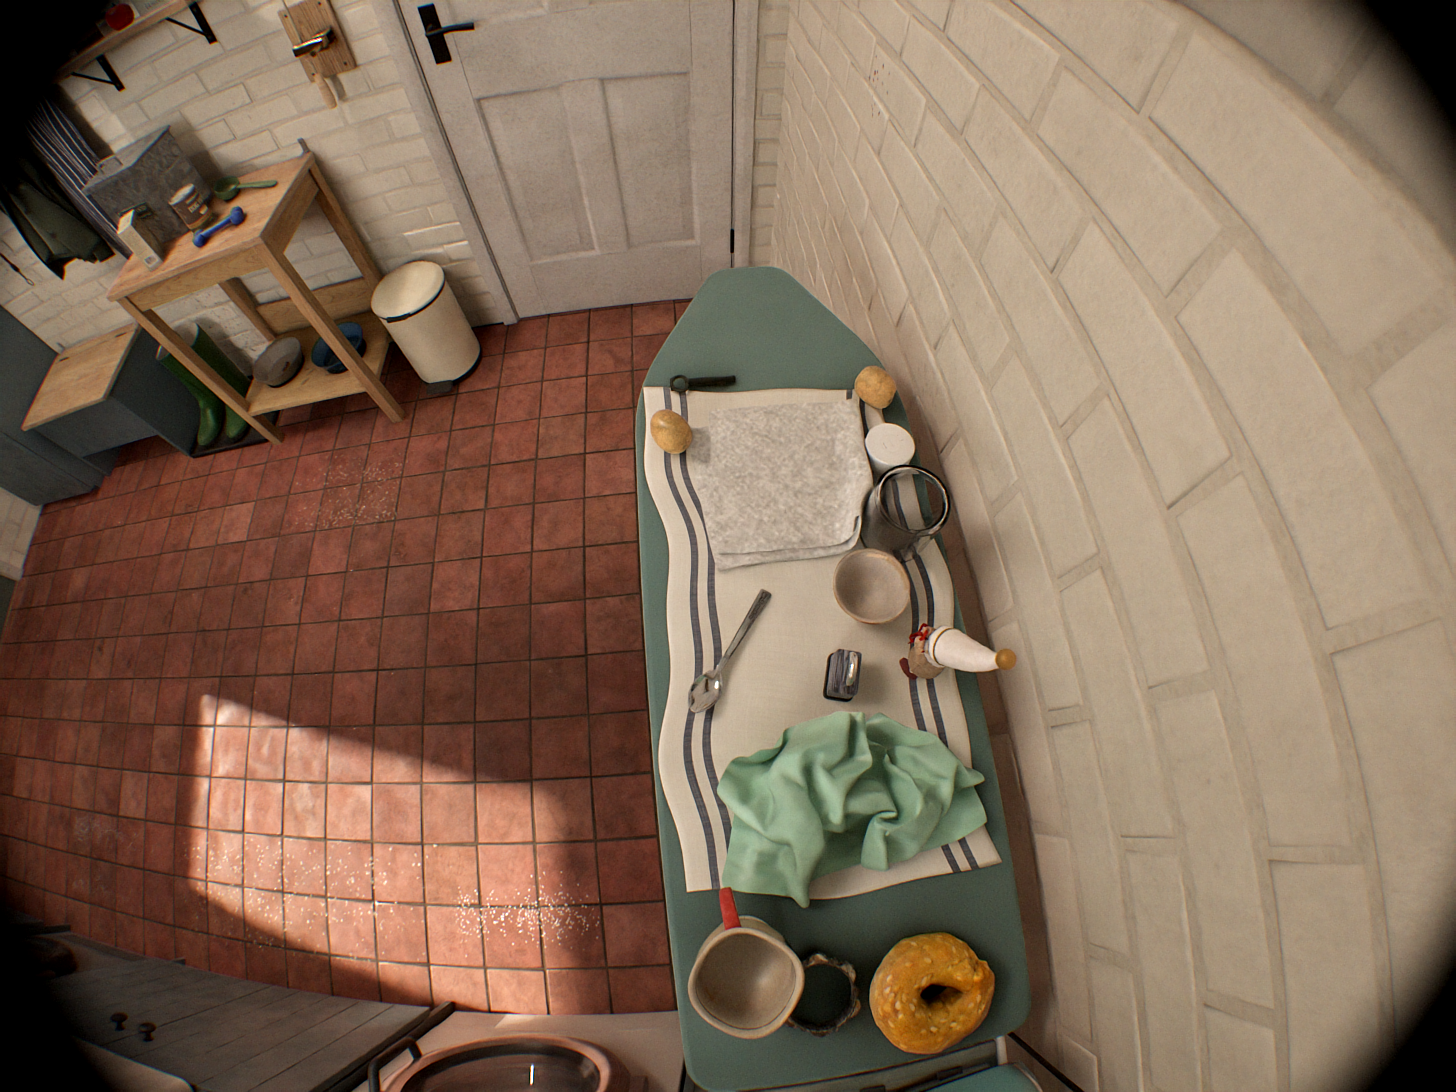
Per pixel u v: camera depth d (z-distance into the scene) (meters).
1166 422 0.305
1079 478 0.410
